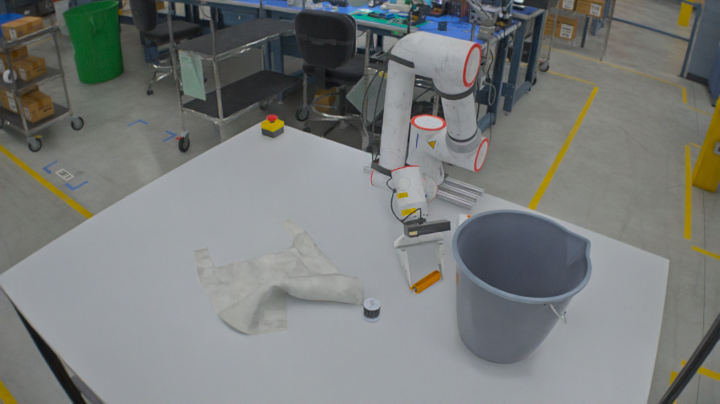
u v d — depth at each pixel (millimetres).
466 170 3396
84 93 4474
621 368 1081
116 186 3087
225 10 4046
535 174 3389
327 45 3027
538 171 3427
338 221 1553
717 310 2264
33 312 1148
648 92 5066
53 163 3321
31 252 2484
